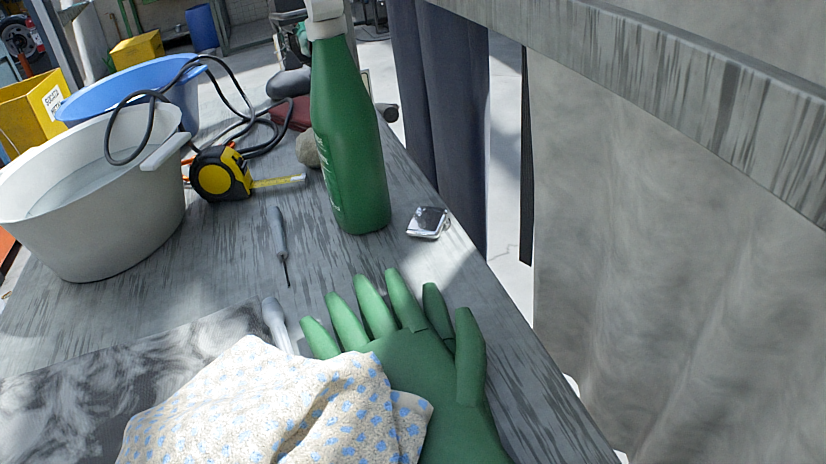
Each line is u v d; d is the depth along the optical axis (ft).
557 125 1.322
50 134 7.661
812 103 0.386
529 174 1.542
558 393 1.074
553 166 1.398
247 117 2.507
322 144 1.421
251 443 0.739
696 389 1.019
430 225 1.568
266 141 2.305
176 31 16.693
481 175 2.179
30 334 1.373
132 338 1.332
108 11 16.193
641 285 1.167
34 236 1.319
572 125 1.304
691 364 1.060
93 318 1.415
